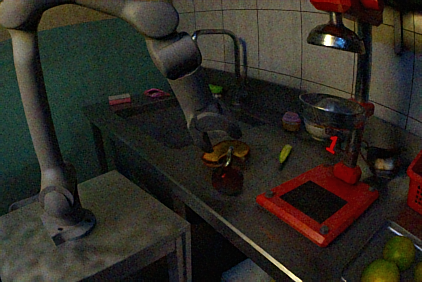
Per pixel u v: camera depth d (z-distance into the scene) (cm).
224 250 153.4
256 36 92.0
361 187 49.0
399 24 41.7
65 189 48.1
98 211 62.4
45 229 57.5
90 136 142.1
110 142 149.4
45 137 45.5
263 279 79.8
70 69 120.9
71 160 142.6
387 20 45.5
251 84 103.0
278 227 45.4
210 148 60.1
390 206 45.5
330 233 39.4
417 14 35.6
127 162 107.0
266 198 49.2
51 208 48.2
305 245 40.9
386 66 53.2
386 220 39.4
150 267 146.6
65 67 119.2
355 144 46.2
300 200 47.5
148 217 59.5
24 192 136.3
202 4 108.5
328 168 56.5
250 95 105.9
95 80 129.7
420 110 48.2
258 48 93.9
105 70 129.7
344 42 28.2
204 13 110.3
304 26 72.0
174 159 69.1
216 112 53.0
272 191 49.6
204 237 164.0
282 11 76.3
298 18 72.4
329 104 36.3
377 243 37.4
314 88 79.9
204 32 85.1
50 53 112.2
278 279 39.1
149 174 90.7
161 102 117.0
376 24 31.9
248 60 101.1
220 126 54.5
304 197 48.1
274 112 96.8
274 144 73.3
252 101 106.3
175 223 57.3
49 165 48.2
